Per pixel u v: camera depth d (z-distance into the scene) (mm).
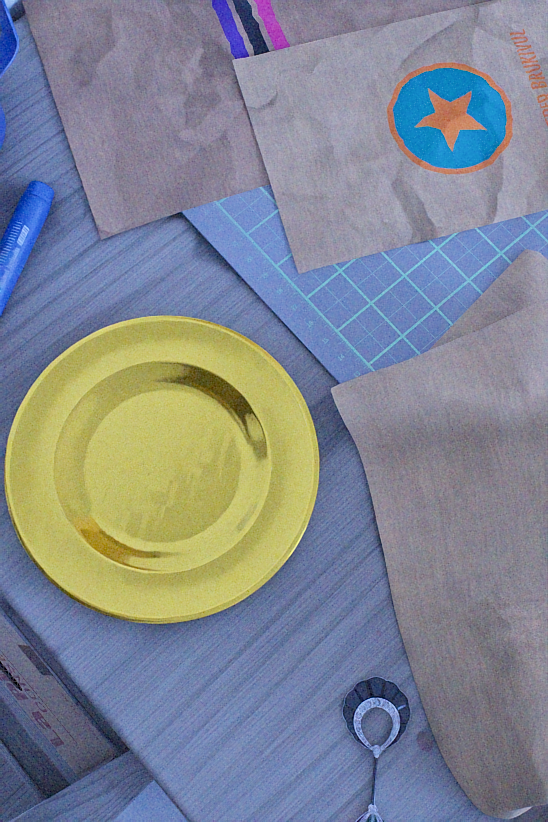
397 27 566
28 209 518
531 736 412
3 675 947
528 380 465
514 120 551
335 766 459
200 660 472
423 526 483
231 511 485
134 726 463
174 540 481
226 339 503
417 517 485
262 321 521
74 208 538
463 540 471
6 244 513
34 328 518
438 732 459
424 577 475
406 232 531
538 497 454
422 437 486
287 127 547
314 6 573
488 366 471
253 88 553
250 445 493
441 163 543
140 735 462
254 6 574
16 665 1042
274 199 537
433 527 481
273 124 547
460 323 517
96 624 476
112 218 533
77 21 570
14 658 1061
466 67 560
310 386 511
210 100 553
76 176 543
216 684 469
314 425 506
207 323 504
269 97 552
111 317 520
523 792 412
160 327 504
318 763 460
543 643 423
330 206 535
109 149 545
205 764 459
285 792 456
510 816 447
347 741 463
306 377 513
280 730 464
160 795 1274
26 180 542
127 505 485
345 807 454
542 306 489
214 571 472
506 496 468
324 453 501
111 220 533
